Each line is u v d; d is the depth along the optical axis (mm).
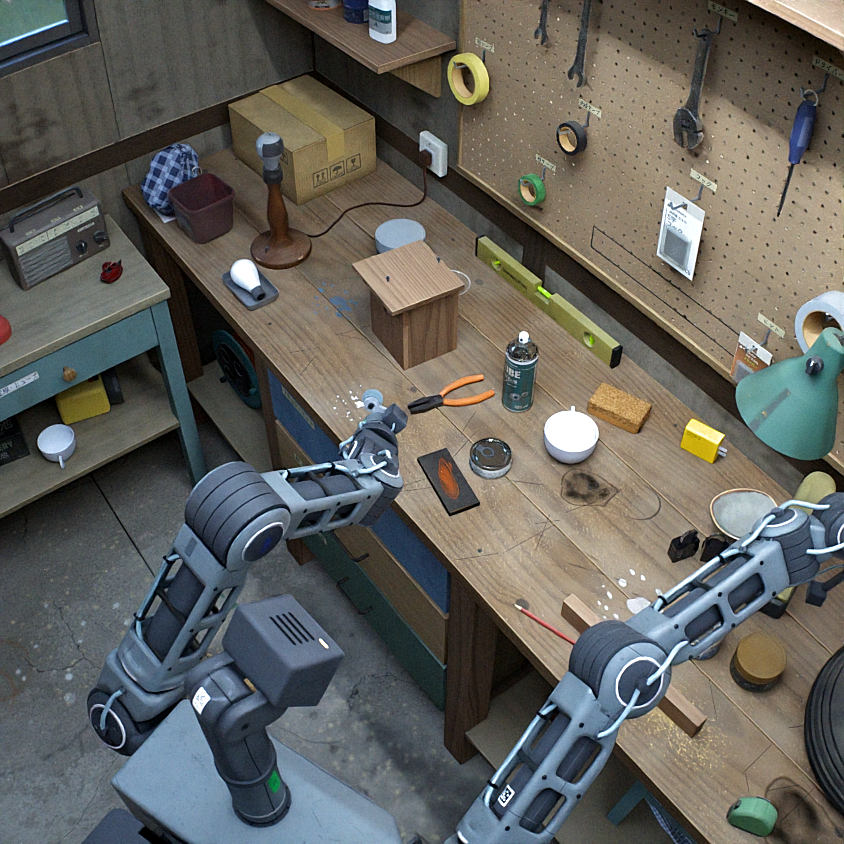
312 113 2381
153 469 2907
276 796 1047
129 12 2160
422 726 2375
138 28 2202
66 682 2426
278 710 912
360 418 1922
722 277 1662
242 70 2463
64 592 2610
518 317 2120
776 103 1388
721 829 1374
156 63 2294
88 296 2252
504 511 1775
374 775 2286
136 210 2403
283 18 2436
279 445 2302
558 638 1602
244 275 2129
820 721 1416
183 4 2235
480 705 2114
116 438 2542
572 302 2128
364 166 2447
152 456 2941
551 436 1871
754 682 1507
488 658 1965
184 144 2285
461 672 1982
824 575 1680
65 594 2606
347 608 2600
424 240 2187
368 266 1945
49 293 2261
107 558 2690
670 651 1094
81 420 2583
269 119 2366
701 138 1504
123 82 2270
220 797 1098
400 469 1838
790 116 1378
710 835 1369
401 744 2341
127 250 2367
